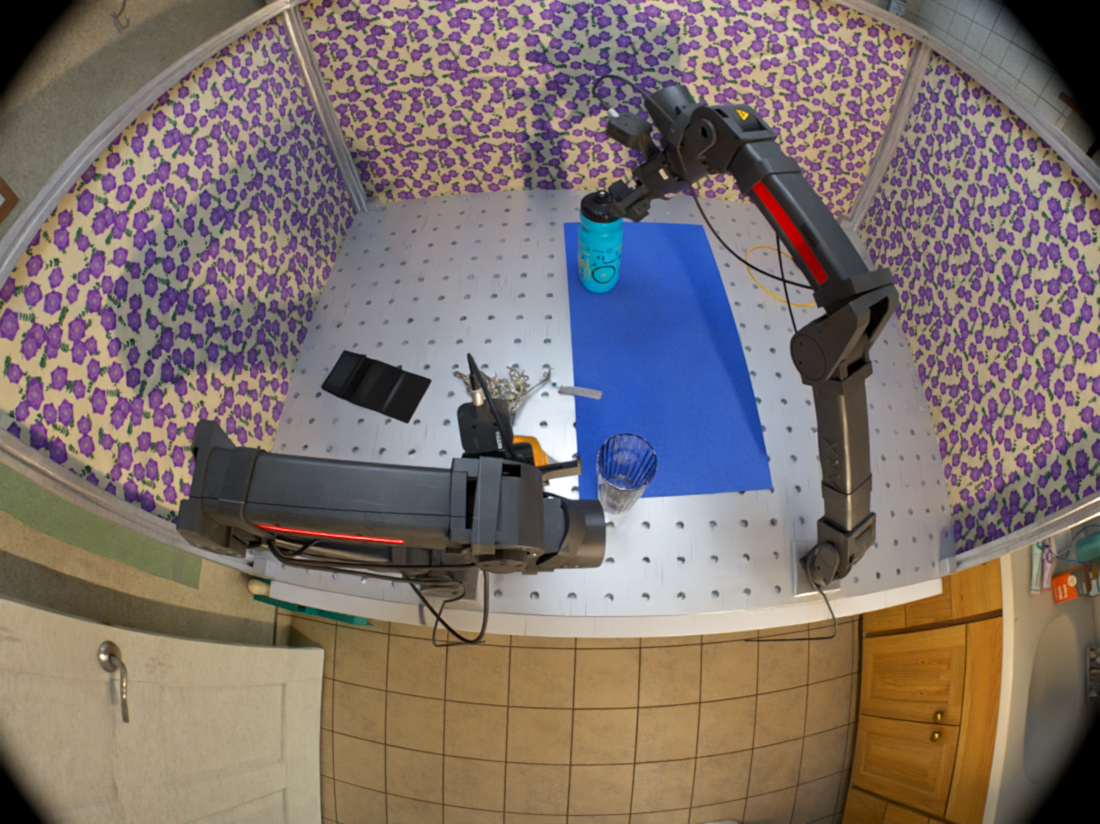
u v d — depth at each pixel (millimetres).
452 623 598
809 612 559
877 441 656
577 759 1170
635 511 646
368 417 738
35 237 195
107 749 372
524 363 759
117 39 350
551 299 813
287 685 1085
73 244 254
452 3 525
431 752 1199
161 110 317
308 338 822
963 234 487
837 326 340
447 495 311
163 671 608
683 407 704
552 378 744
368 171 894
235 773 736
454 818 1084
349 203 935
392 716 1253
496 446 419
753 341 753
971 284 496
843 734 1074
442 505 308
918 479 618
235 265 580
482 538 296
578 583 609
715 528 626
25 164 282
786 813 971
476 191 965
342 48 585
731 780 1076
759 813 994
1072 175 185
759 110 680
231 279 576
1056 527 282
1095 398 226
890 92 515
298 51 551
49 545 458
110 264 323
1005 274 397
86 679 389
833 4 389
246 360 641
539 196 945
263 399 697
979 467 507
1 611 243
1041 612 448
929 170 531
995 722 418
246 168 547
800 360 412
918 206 606
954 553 549
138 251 367
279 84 552
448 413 730
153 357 428
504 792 1130
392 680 1308
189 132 389
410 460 701
